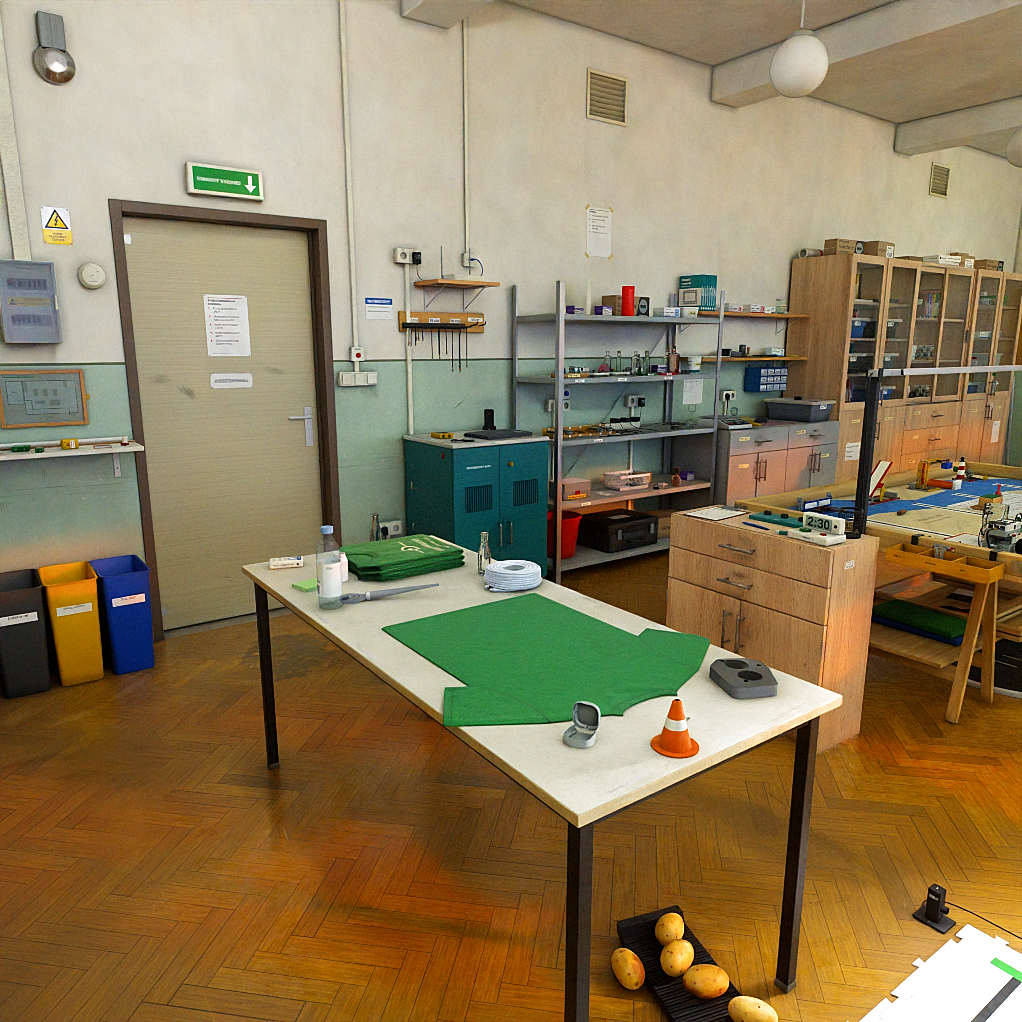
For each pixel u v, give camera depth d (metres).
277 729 2.939
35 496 3.407
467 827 2.344
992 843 2.273
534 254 4.729
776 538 2.758
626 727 1.469
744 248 5.831
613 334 5.215
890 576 4.897
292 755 2.753
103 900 2.034
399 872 2.144
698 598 3.093
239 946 1.880
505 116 4.448
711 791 2.535
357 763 2.702
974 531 3.103
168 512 3.849
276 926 1.944
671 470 5.706
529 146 4.576
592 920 1.966
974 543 2.915
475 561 2.593
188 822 2.367
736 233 5.751
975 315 6.996
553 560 4.662
